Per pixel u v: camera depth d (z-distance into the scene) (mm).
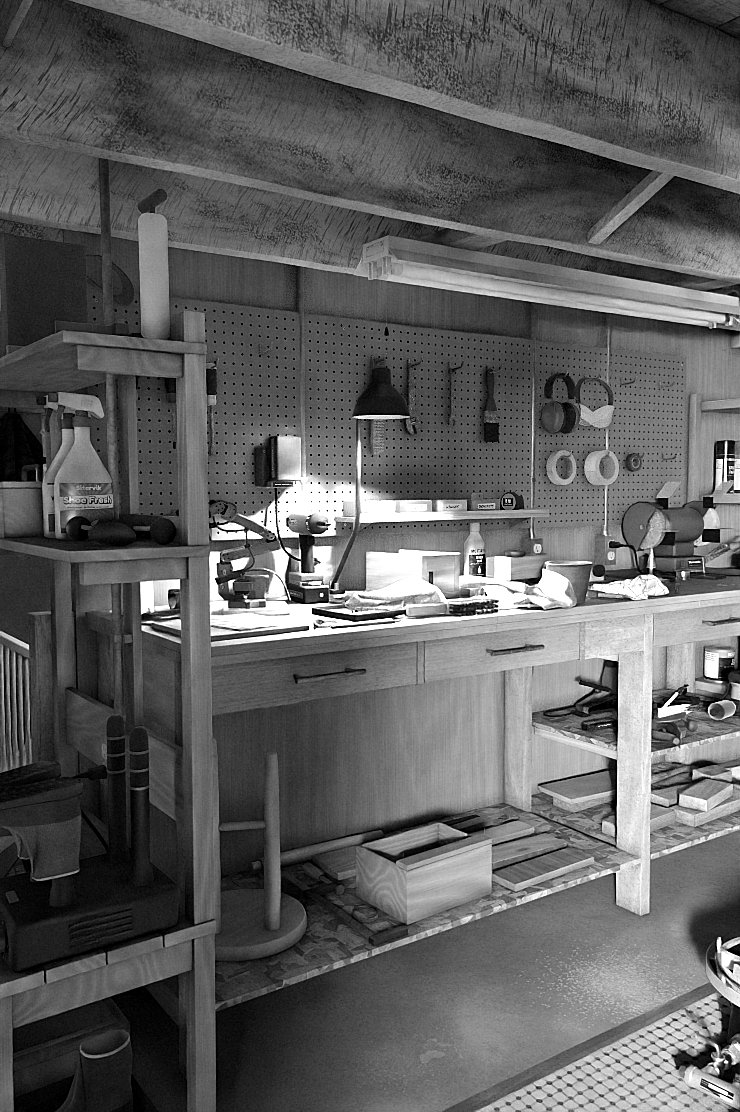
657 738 2718
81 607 2255
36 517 1842
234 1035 2077
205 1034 1620
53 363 1650
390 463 2713
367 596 2193
